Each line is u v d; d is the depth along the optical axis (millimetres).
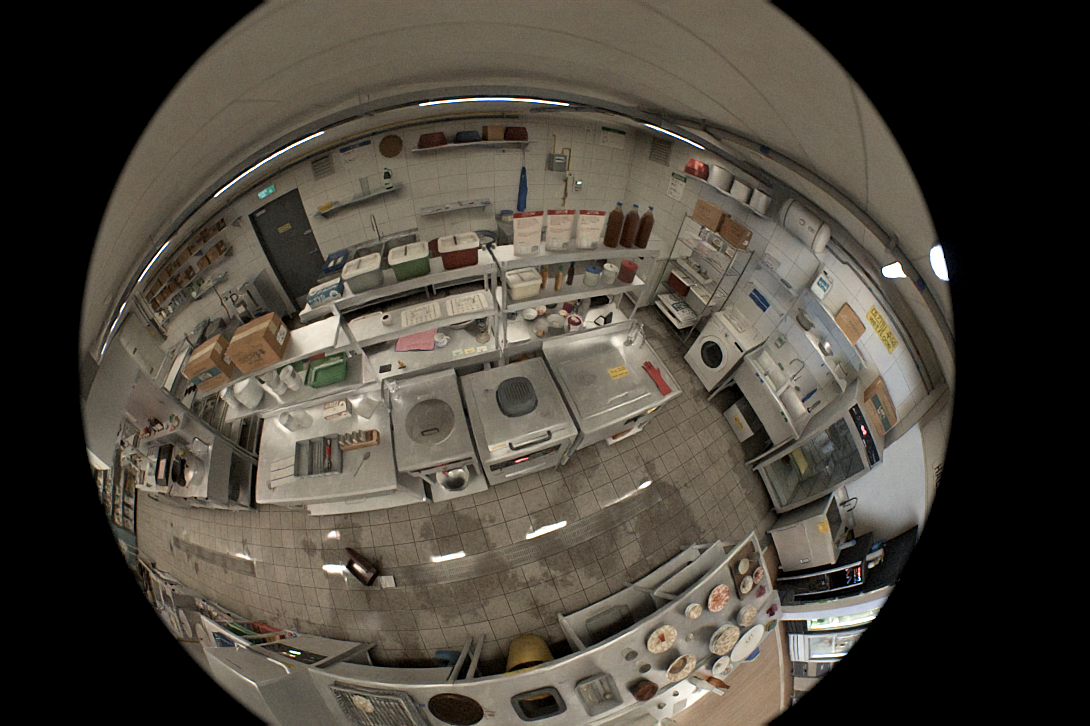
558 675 568
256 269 2449
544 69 572
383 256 2906
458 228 3538
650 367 1817
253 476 1725
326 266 2725
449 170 2779
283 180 1808
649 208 1351
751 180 1552
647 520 1823
